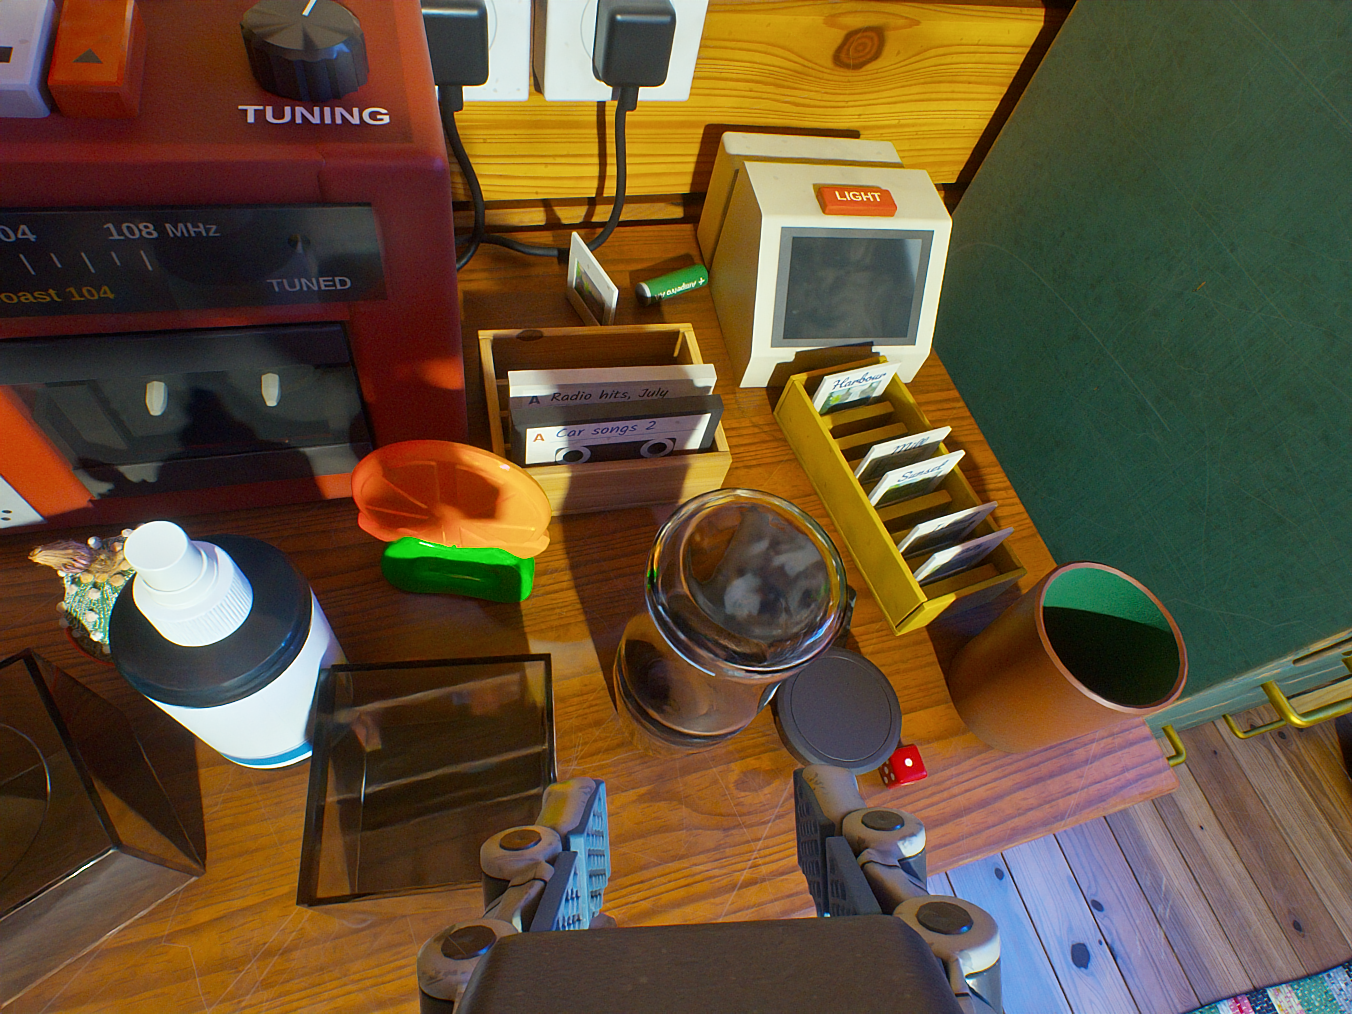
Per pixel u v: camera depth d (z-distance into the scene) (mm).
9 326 252
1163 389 465
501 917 124
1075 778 385
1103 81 471
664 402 370
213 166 224
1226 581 447
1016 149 543
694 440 394
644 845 333
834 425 445
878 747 351
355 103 246
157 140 223
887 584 402
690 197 565
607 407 362
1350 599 387
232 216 237
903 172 463
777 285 435
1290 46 374
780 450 456
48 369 268
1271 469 413
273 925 294
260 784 318
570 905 130
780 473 448
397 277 273
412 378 319
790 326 446
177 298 257
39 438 298
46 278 239
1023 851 1113
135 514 352
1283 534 413
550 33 393
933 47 502
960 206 604
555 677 363
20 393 286
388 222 253
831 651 371
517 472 291
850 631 404
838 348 461
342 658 311
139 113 227
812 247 431
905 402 450
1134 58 450
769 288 435
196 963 284
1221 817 1197
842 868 131
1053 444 553
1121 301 483
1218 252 422
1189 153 428
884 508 421
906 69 510
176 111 230
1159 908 1108
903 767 355
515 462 373
